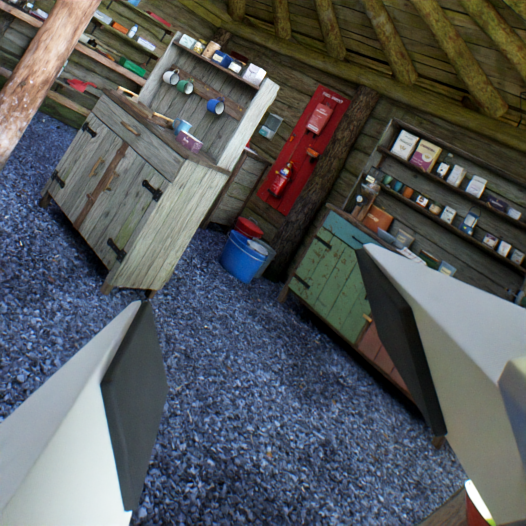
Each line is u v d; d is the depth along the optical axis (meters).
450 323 0.064
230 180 4.949
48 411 0.068
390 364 3.543
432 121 4.555
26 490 0.053
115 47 5.910
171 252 2.918
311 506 2.049
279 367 3.057
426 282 0.079
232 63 3.239
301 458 2.315
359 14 4.828
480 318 0.063
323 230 4.208
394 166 4.540
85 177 3.124
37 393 0.074
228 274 4.125
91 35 5.805
